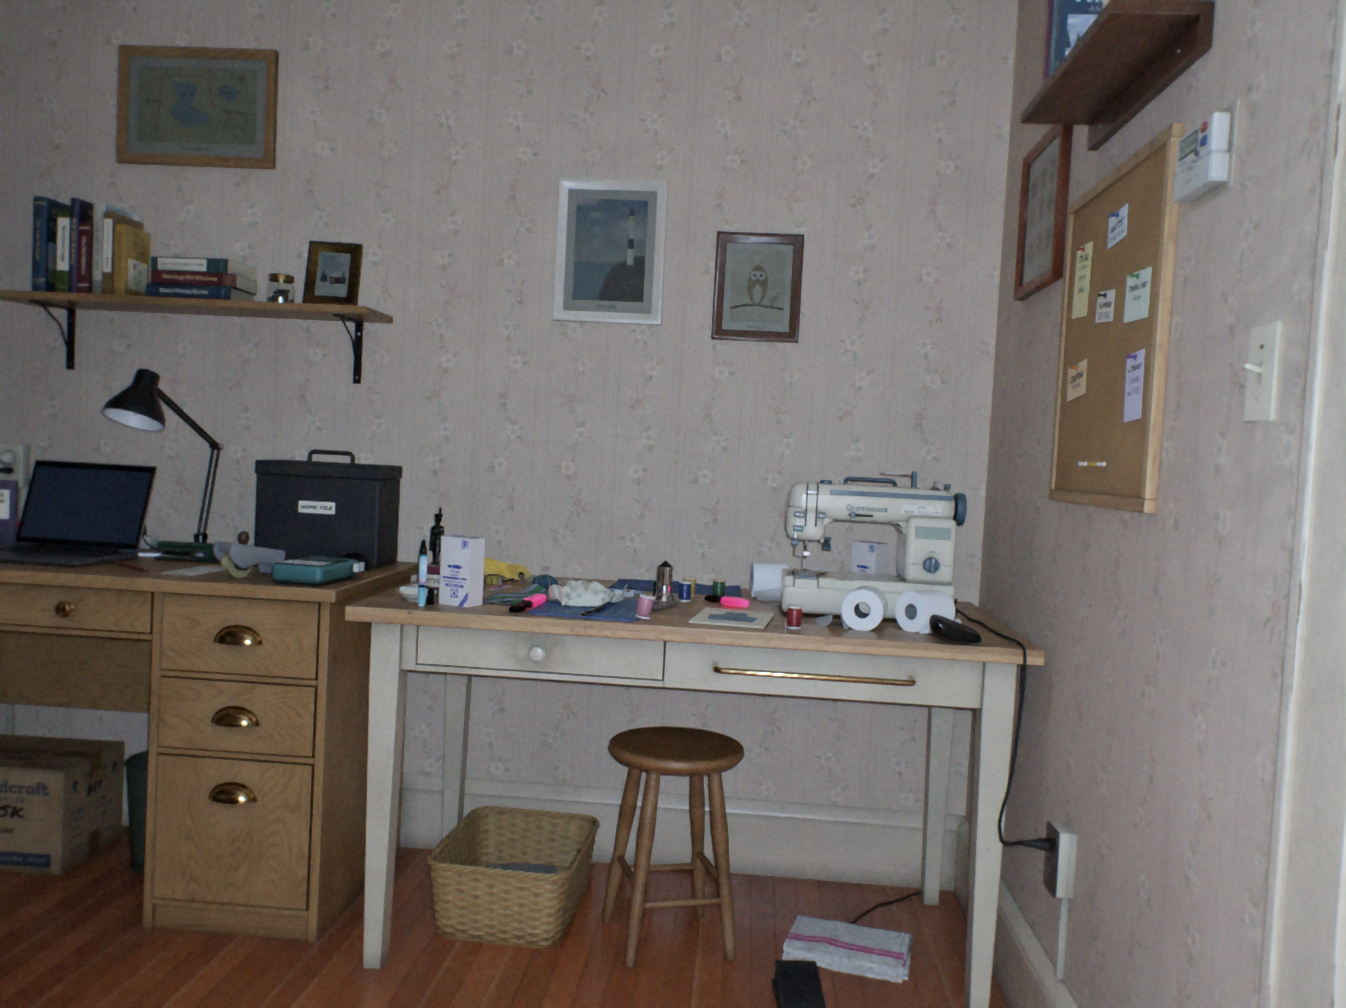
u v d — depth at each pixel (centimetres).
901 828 280.6
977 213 274.6
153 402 256.1
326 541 269.5
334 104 285.8
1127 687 168.6
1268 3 133.8
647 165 280.3
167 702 232.5
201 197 289.5
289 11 285.7
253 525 292.1
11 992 207.3
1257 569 128.1
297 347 289.2
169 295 273.0
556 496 285.6
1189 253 153.8
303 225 287.7
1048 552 216.6
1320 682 109.5
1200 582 143.8
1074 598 198.0
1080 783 188.9
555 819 272.8
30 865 261.7
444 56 283.1
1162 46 161.5
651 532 284.1
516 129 282.4
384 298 286.9
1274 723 122.1
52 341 294.2
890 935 246.0
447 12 282.6
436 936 239.1
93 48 290.0
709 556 283.2
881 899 272.1
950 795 281.0
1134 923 160.6
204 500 281.1
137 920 239.8
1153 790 156.0
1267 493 126.7
